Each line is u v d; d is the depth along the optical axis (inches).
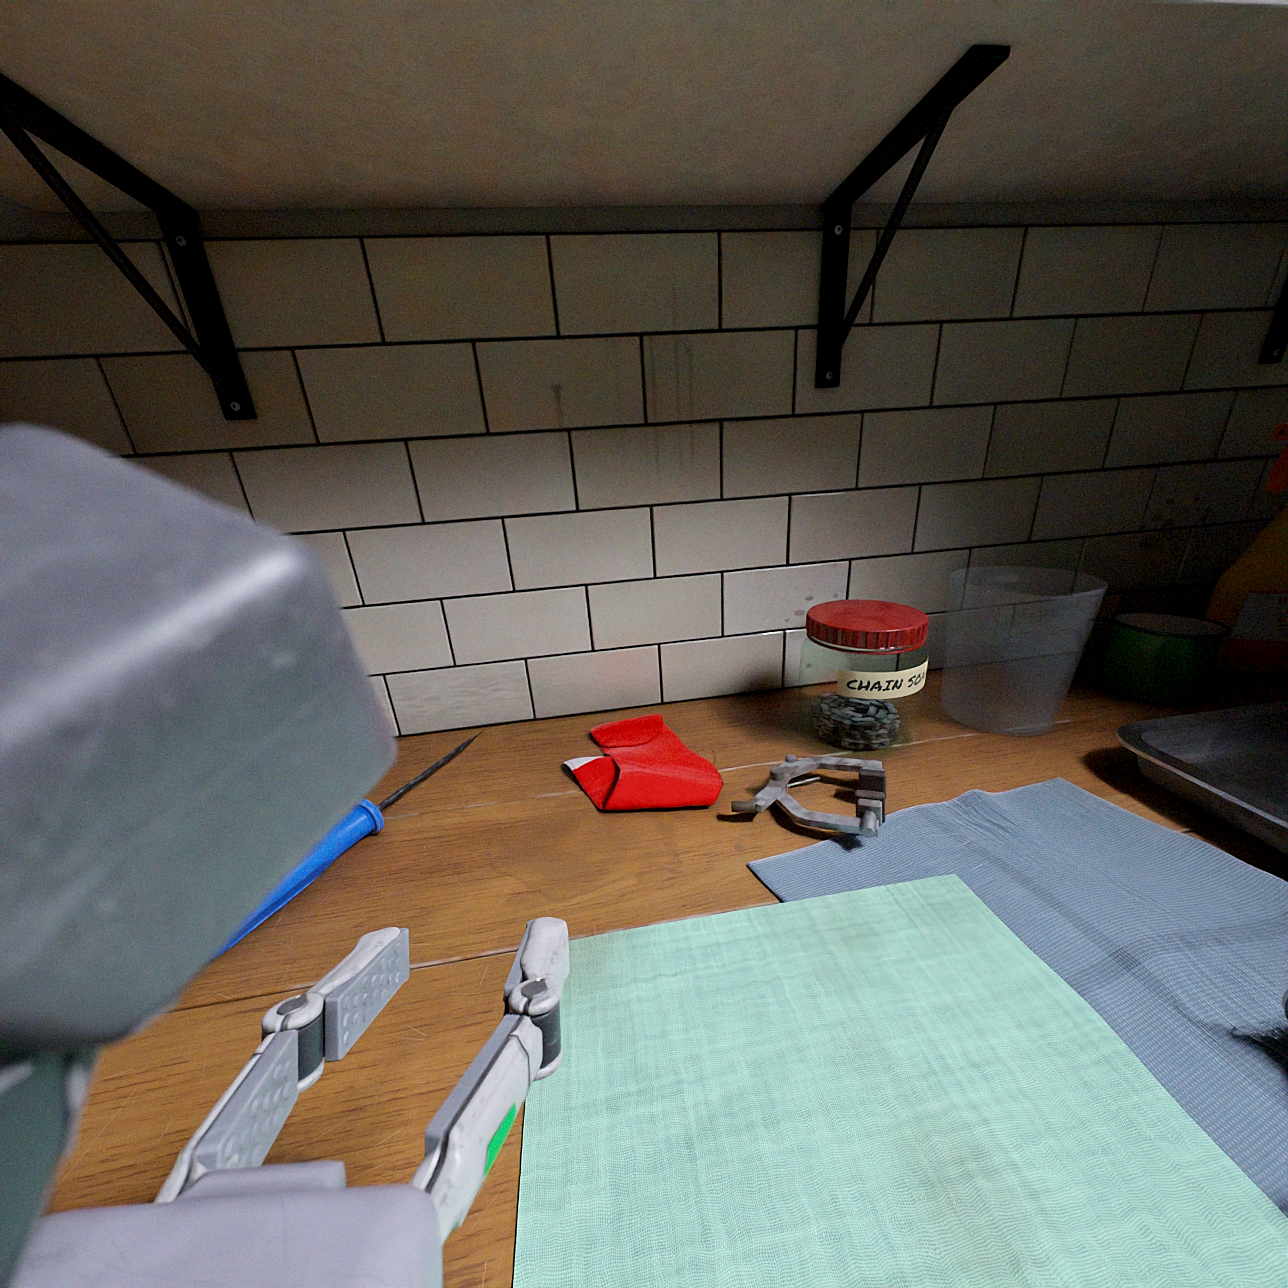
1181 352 20.76
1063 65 11.64
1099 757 17.20
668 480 19.57
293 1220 2.34
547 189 15.23
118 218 14.94
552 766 18.93
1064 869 12.78
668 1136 8.18
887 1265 6.74
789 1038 9.44
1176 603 25.26
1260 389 21.85
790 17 9.86
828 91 11.94
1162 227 18.95
